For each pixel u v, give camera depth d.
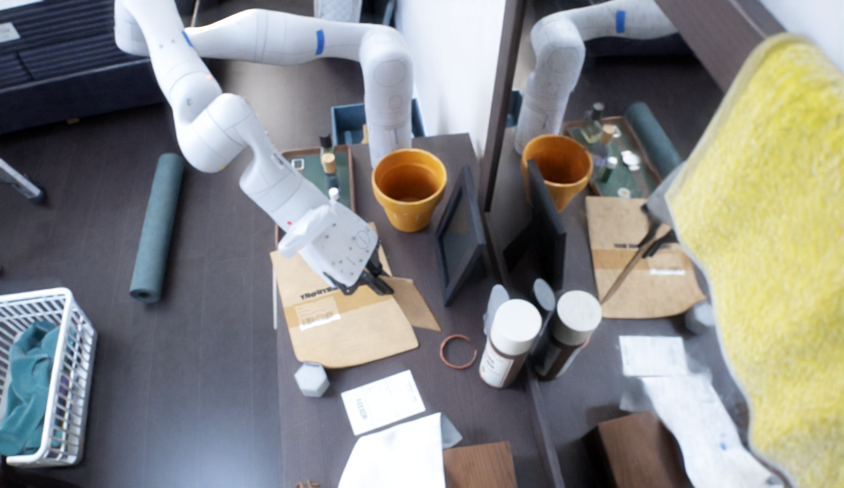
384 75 0.916
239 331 1.843
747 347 0.282
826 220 0.226
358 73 2.607
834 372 0.225
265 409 1.690
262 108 2.473
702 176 0.320
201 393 1.716
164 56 0.668
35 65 2.056
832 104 0.216
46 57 2.039
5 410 1.631
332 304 0.984
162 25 0.689
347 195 1.123
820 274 0.229
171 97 0.655
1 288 1.929
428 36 1.770
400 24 2.622
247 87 2.562
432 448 0.757
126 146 2.353
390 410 0.880
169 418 1.665
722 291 0.313
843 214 0.215
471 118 1.282
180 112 0.639
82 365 1.754
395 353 0.931
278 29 0.817
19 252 2.026
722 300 0.312
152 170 2.265
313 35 0.856
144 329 1.842
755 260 0.282
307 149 1.174
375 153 1.112
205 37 0.802
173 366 1.766
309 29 0.849
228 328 1.849
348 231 0.752
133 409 1.677
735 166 0.281
